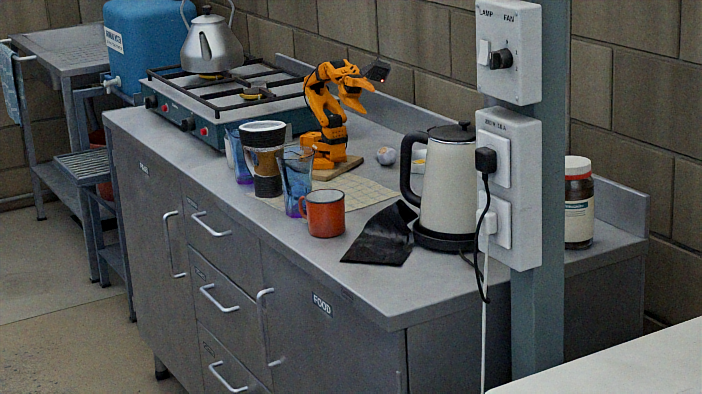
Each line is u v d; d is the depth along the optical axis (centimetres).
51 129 529.7
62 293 436.4
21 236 497.8
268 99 293.9
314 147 271.6
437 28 309.2
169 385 362.3
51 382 369.0
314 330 232.0
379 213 231.4
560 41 184.2
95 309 420.6
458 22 299.4
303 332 237.6
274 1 400.7
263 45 417.3
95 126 493.8
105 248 434.7
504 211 188.5
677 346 187.6
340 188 260.3
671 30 230.5
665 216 244.0
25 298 434.0
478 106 299.1
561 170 192.0
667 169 240.3
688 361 182.6
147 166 313.7
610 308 222.6
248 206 252.9
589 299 219.1
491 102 271.1
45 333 403.9
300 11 383.6
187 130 301.5
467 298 203.5
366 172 270.3
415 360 202.3
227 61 322.7
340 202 230.5
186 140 305.1
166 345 336.3
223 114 293.8
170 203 302.0
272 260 244.5
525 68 178.9
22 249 482.9
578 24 256.0
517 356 205.6
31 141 503.2
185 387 327.7
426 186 222.1
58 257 471.7
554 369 182.8
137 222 335.6
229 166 279.2
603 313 222.1
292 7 388.6
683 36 227.6
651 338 190.8
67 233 497.8
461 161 216.5
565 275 213.6
